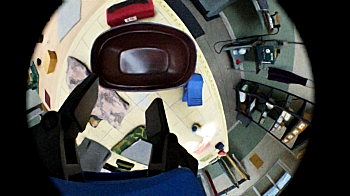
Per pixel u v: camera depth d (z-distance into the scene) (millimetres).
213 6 503
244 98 1346
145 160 429
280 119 454
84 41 132
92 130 289
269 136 965
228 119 1927
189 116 361
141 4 113
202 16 759
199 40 947
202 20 794
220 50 1043
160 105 71
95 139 318
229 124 2078
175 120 354
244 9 335
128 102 275
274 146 689
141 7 119
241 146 1499
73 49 122
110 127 304
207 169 1672
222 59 1137
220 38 959
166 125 58
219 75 1261
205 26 847
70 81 137
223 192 838
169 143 51
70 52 121
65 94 174
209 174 1505
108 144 351
